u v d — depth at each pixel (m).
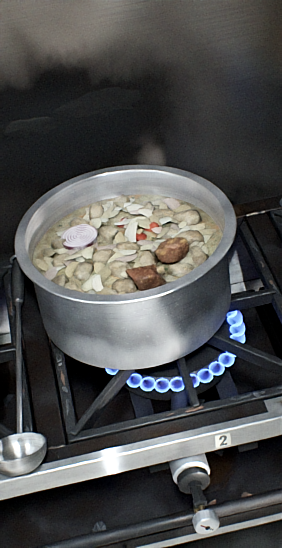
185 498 1.495
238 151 1.670
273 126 1.650
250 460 1.537
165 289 1.297
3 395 1.719
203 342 1.420
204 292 1.365
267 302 1.516
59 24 1.452
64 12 1.441
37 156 1.595
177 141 1.632
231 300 1.501
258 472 1.517
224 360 1.476
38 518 1.499
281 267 1.562
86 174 1.544
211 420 1.321
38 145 1.582
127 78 1.534
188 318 1.368
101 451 1.302
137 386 1.480
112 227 1.476
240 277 1.870
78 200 1.549
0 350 1.474
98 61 1.504
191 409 1.338
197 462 1.332
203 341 1.419
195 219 1.474
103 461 1.296
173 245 1.387
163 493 1.507
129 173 1.541
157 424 1.327
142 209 1.508
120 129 1.593
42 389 1.411
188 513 1.346
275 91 1.605
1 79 1.492
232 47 1.535
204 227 1.469
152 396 1.480
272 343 1.739
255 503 1.350
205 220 1.487
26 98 1.521
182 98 1.578
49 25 1.450
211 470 1.530
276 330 1.745
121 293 1.361
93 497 1.518
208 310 1.394
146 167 1.538
